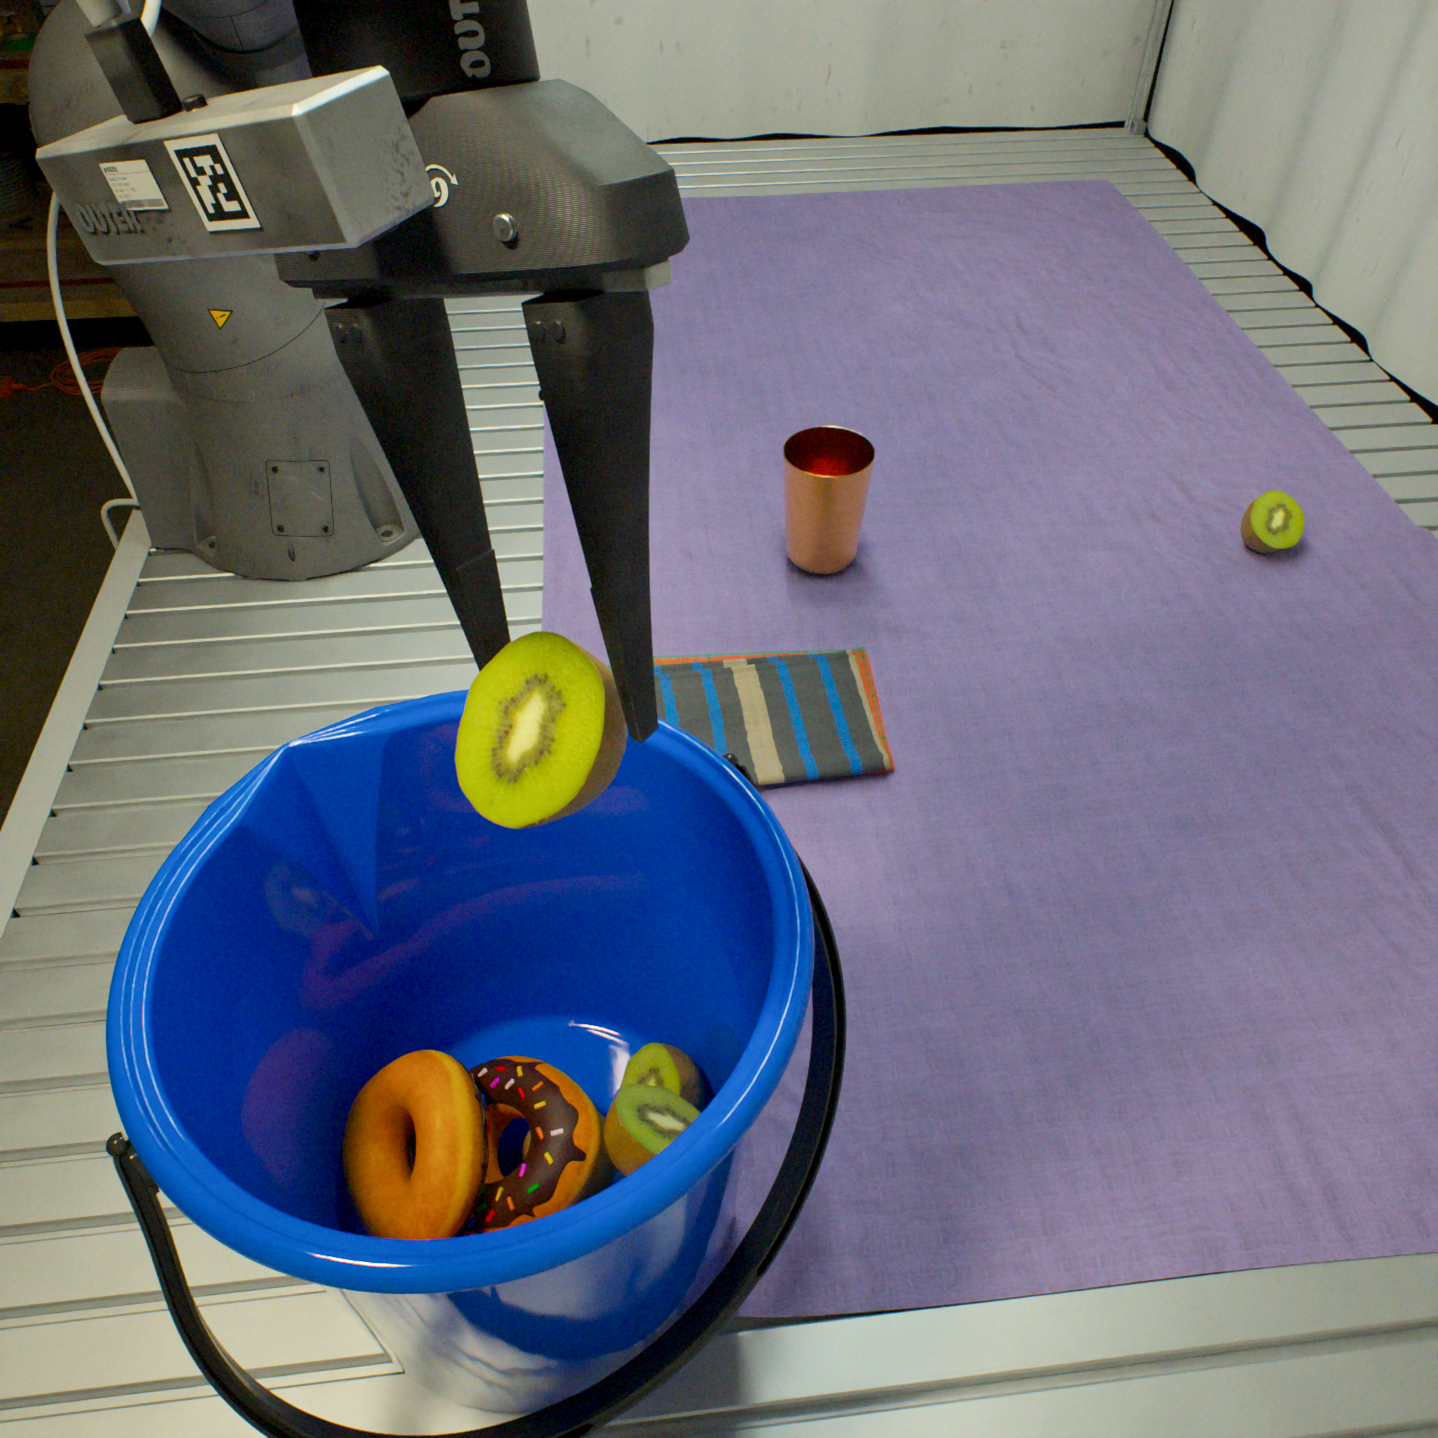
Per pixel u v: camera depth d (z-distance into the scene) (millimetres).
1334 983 750
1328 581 1040
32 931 773
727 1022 602
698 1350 548
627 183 252
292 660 961
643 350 290
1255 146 1547
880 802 855
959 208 1614
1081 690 939
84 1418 574
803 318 1384
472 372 1292
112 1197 650
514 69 265
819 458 1022
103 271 2760
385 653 967
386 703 933
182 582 1040
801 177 1691
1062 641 981
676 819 555
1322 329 1374
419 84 255
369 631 991
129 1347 596
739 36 1701
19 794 861
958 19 1732
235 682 942
